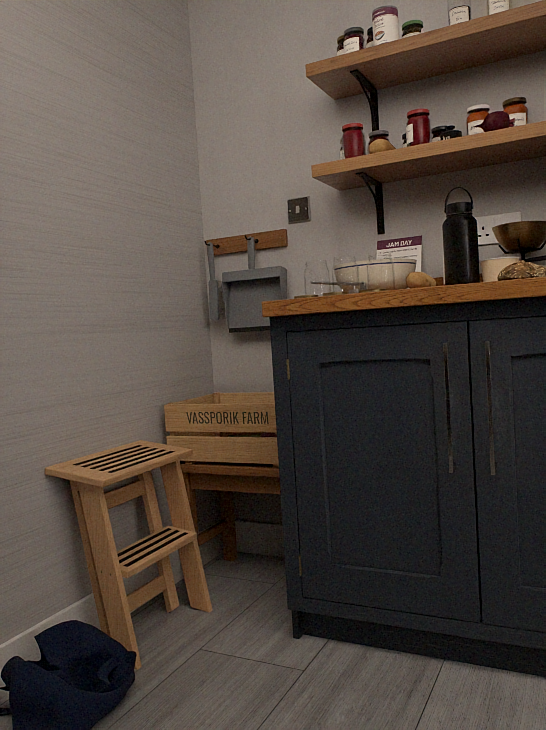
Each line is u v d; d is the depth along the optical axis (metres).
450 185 1.970
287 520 1.663
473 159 1.824
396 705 1.379
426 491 1.499
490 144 1.685
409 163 1.823
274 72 2.207
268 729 1.323
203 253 2.383
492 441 1.379
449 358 1.442
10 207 1.591
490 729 1.278
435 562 1.503
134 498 1.865
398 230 2.054
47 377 1.681
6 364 1.565
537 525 1.393
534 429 1.381
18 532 1.581
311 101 2.154
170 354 2.176
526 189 1.874
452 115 1.952
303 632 1.724
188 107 2.324
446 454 1.462
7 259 1.577
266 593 2.012
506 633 1.433
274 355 1.643
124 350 1.962
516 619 1.420
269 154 2.239
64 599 1.710
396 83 2.000
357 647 1.638
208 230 2.376
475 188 1.938
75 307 1.781
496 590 1.435
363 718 1.340
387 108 2.040
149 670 1.589
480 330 1.407
